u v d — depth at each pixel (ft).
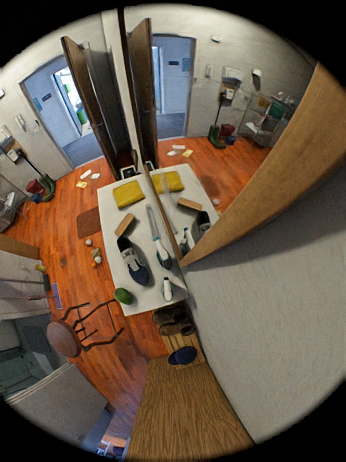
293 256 0.181
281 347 0.191
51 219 5.572
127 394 2.809
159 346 3.841
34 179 5.243
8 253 2.814
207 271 0.774
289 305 0.191
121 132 5.673
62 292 4.437
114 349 3.741
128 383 3.108
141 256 2.149
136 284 2.007
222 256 0.520
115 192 2.527
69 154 7.323
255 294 0.335
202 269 0.868
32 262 4.157
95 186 6.085
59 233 5.307
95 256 4.813
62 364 3.093
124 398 2.671
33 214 5.751
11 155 2.895
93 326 4.041
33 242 5.172
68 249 5.057
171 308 3.252
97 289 4.549
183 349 2.548
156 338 3.958
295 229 0.167
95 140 7.629
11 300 2.233
